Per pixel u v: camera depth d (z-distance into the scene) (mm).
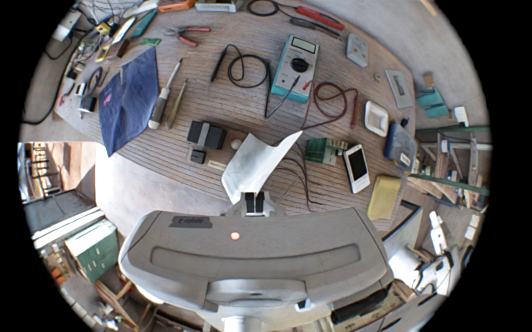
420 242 1412
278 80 290
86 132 326
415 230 353
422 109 474
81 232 714
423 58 206
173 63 323
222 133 285
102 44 296
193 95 331
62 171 1206
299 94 295
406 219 374
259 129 339
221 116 335
